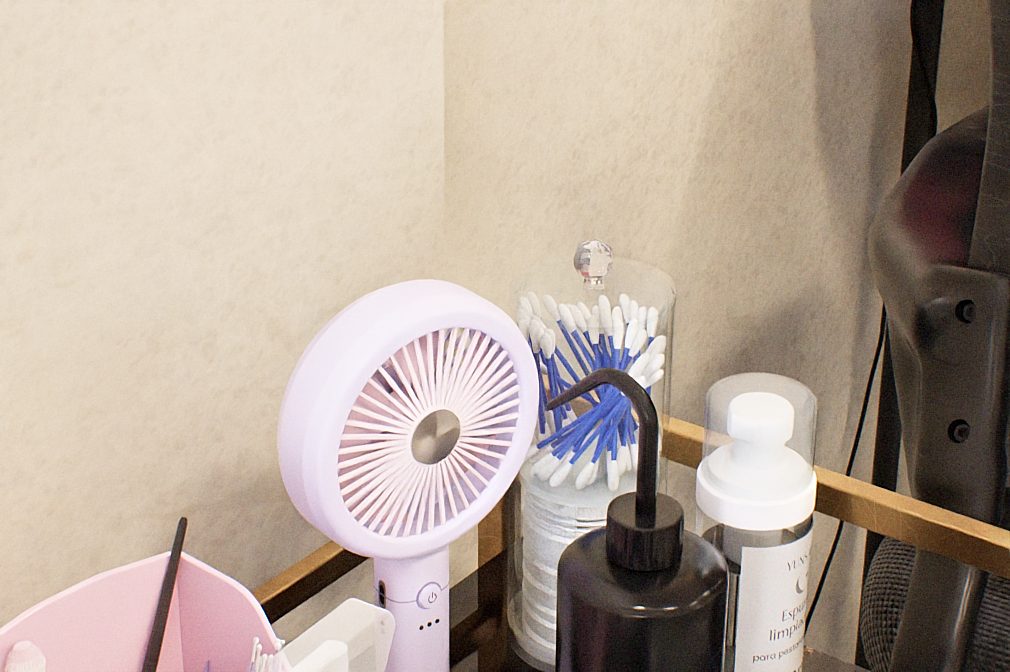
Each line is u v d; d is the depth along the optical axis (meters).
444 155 1.243
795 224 1.639
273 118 0.923
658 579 0.852
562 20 1.305
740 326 1.609
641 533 0.847
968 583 1.131
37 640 0.799
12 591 0.870
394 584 0.884
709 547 0.878
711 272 1.549
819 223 1.672
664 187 1.460
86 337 0.866
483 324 0.849
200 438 0.941
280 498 0.999
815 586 1.859
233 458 0.963
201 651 0.864
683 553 0.869
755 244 1.593
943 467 1.156
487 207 1.293
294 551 1.020
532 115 1.306
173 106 0.871
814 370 1.738
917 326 1.175
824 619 1.896
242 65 0.898
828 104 1.629
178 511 0.942
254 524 0.989
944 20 1.761
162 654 0.862
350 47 0.953
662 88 1.423
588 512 0.960
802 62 1.576
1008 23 1.126
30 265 0.830
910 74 1.669
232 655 0.853
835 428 1.803
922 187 1.291
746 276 1.595
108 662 0.836
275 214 0.941
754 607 0.915
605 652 0.853
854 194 1.710
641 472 0.849
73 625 0.814
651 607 0.842
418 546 0.870
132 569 0.833
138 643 0.848
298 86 0.931
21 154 0.811
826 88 1.619
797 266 1.661
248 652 0.847
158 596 0.850
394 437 0.842
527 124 1.304
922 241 1.224
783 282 1.649
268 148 0.926
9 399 0.840
